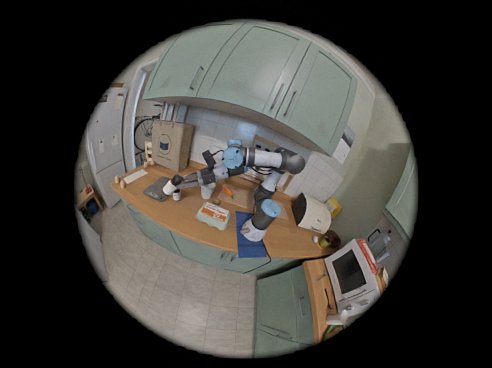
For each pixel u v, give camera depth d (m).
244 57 0.178
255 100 0.313
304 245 0.516
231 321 0.367
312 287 0.266
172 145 0.540
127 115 0.410
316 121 0.335
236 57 0.177
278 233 0.546
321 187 0.868
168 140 0.522
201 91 0.281
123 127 0.468
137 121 0.867
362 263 0.168
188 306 0.381
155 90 0.216
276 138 0.670
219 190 0.688
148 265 0.509
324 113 0.302
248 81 0.265
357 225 0.492
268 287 0.595
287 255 0.424
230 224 0.486
